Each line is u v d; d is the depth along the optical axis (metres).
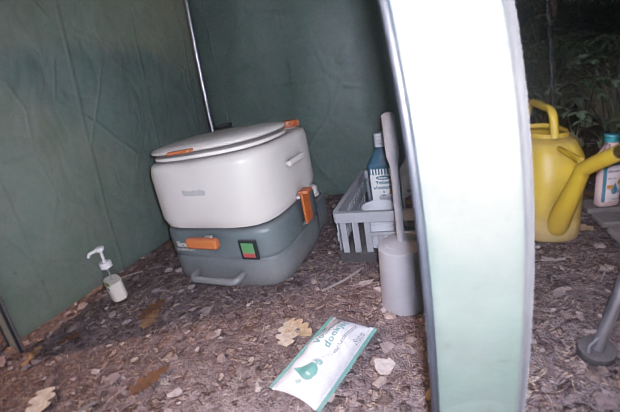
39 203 0.745
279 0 1.149
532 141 0.739
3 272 0.666
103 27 0.885
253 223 0.766
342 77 1.173
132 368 0.596
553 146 0.693
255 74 1.286
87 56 0.848
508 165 0.202
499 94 0.193
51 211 0.774
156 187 0.828
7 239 0.676
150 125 1.096
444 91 0.206
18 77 0.682
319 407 0.460
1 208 0.665
